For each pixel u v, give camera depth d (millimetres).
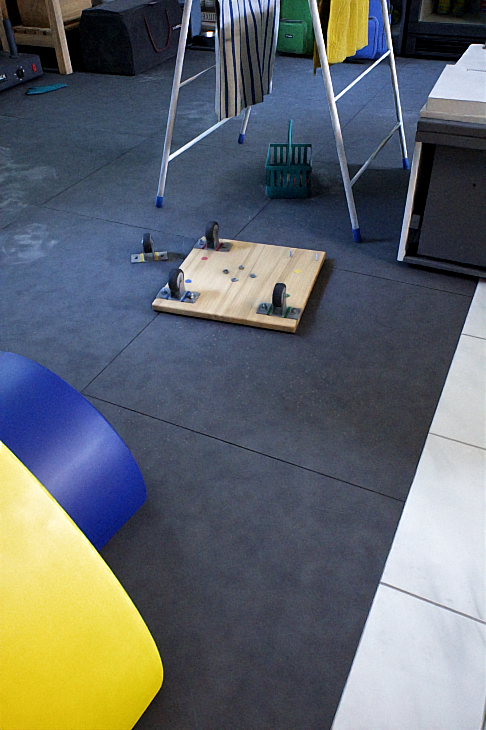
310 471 971
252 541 874
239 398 1108
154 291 1393
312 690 716
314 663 740
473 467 968
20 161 2035
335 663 739
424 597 801
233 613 792
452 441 1012
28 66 2751
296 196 1744
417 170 1288
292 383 1135
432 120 1196
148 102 2496
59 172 1952
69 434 832
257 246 1496
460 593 804
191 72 2833
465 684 716
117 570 845
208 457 1000
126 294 1386
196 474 973
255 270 1409
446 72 1324
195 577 833
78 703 588
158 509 923
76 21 2939
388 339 1230
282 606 797
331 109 1370
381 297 1347
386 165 1918
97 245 1569
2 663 535
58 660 571
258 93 1680
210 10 3335
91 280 1438
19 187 1869
